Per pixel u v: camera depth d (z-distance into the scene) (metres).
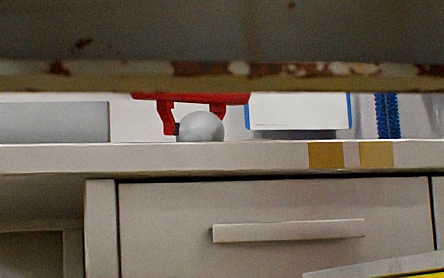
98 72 0.204
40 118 1.196
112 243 1.129
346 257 1.201
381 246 1.215
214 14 0.230
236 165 1.155
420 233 1.230
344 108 1.897
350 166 1.187
